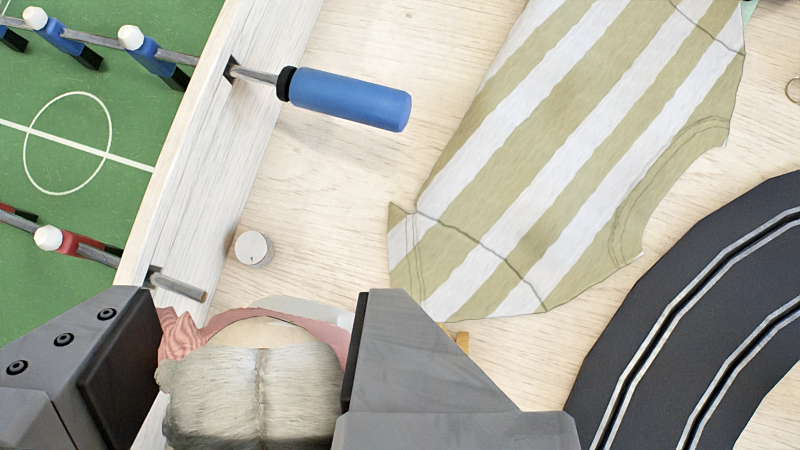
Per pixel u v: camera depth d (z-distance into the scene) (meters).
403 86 0.423
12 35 0.417
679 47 0.395
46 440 0.073
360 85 0.317
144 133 0.409
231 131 0.364
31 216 0.392
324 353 0.092
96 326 0.093
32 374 0.082
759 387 0.341
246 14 0.336
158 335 0.108
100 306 0.099
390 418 0.069
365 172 0.413
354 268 0.400
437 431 0.067
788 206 0.362
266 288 0.405
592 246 0.378
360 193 0.410
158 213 0.309
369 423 0.069
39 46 0.441
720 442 0.338
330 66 0.433
